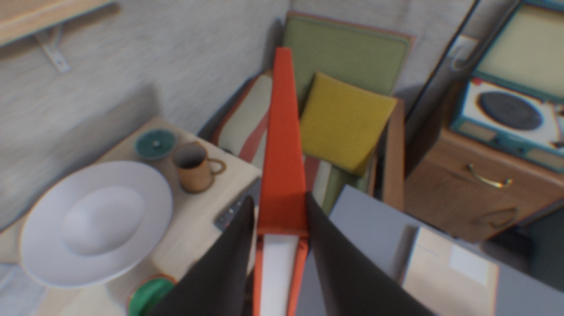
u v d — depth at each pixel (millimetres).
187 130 1032
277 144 142
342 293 51
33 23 335
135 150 695
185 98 942
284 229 94
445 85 1212
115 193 601
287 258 110
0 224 588
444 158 995
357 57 1067
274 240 103
